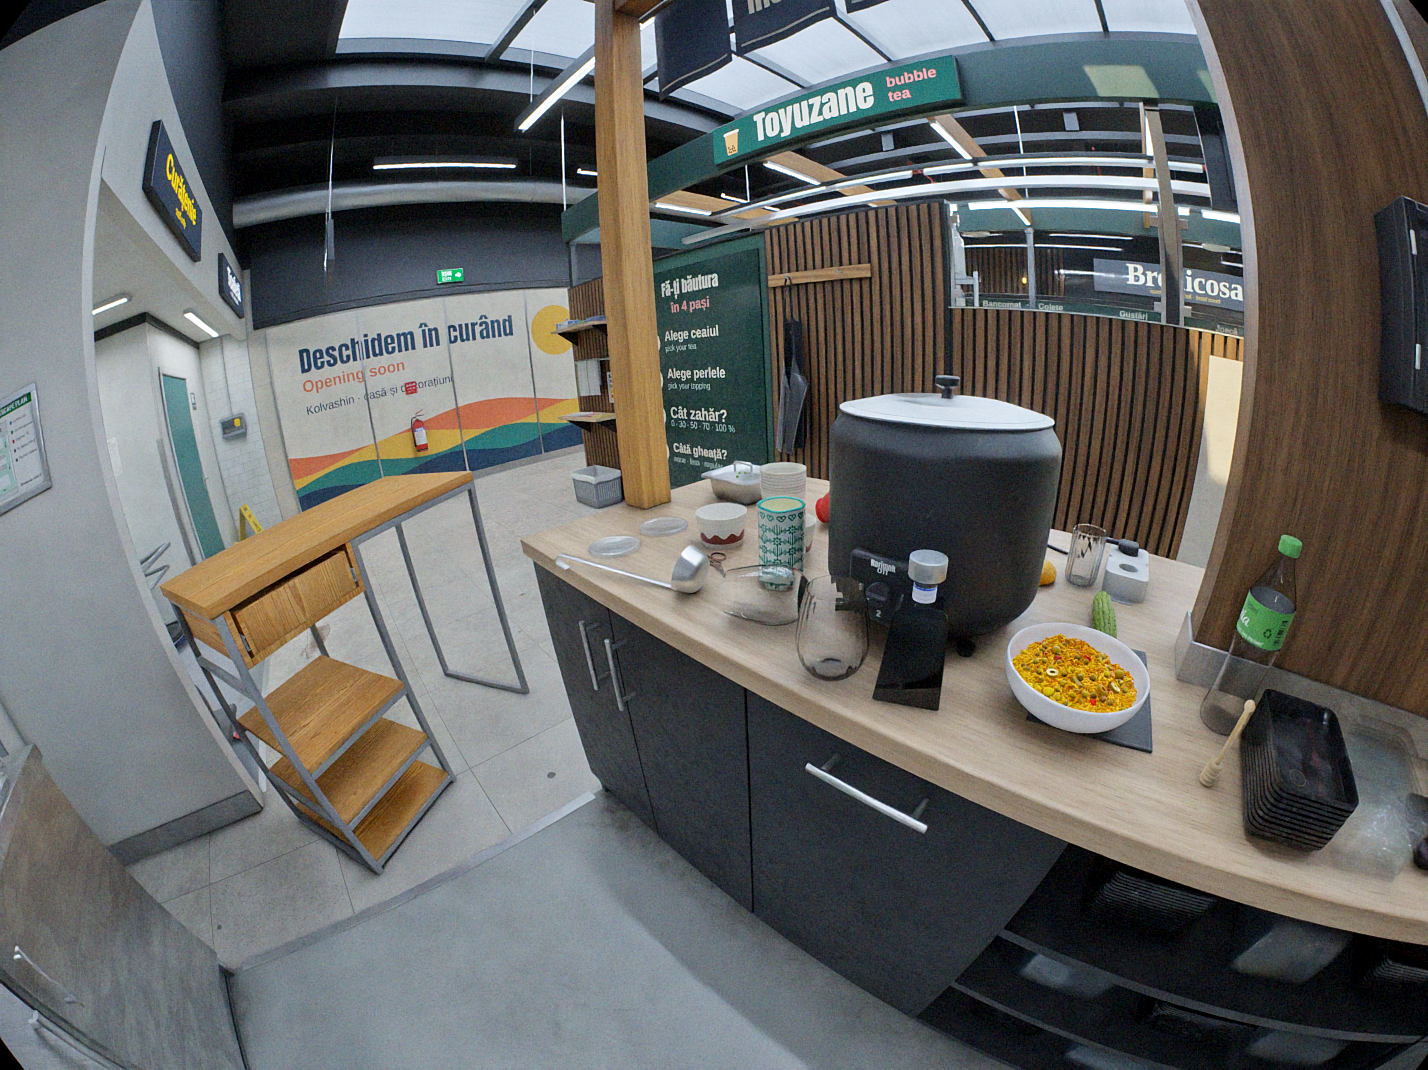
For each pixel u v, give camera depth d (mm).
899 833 535
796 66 3449
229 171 2014
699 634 697
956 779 428
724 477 1242
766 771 703
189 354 2732
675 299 3265
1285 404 288
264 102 1590
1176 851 256
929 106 1584
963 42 2572
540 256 5715
